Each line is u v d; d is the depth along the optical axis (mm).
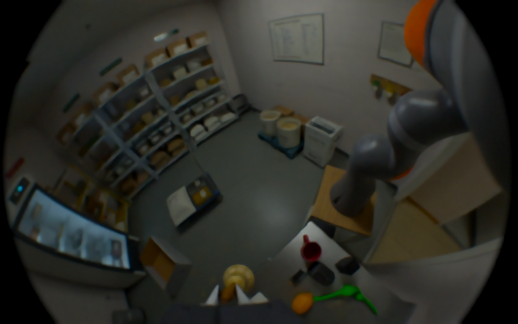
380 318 211
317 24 854
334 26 762
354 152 413
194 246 1393
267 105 2572
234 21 1506
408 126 168
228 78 2604
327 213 635
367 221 544
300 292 407
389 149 304
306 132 1548
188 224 1585
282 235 1326
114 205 1896
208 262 1252
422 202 909
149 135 1922
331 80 1238
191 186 1704
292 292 414
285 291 423
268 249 1259
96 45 631
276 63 1664
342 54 927
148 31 1105
